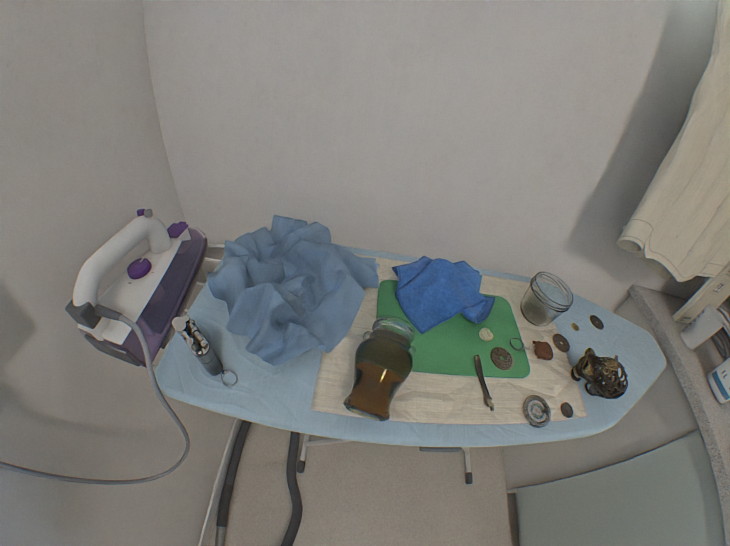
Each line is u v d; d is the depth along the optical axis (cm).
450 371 31.9
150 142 36.0
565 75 26.0
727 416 21.3
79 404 26.0
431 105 33.4
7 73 8.8
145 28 24.5
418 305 38.8
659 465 30.1
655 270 35.4
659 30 15.3
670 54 16.9
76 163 22.8
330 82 32.4
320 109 35.4
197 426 63.8
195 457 61.5
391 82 31.8
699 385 27.9
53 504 16.2
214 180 45.1
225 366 29.3
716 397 24.9
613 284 52.0
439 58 28.5
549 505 58.1
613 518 34.9
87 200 26.2
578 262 49.1
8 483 10.5
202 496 63.2
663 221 27.2
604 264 48.2
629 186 34.8
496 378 32.0
